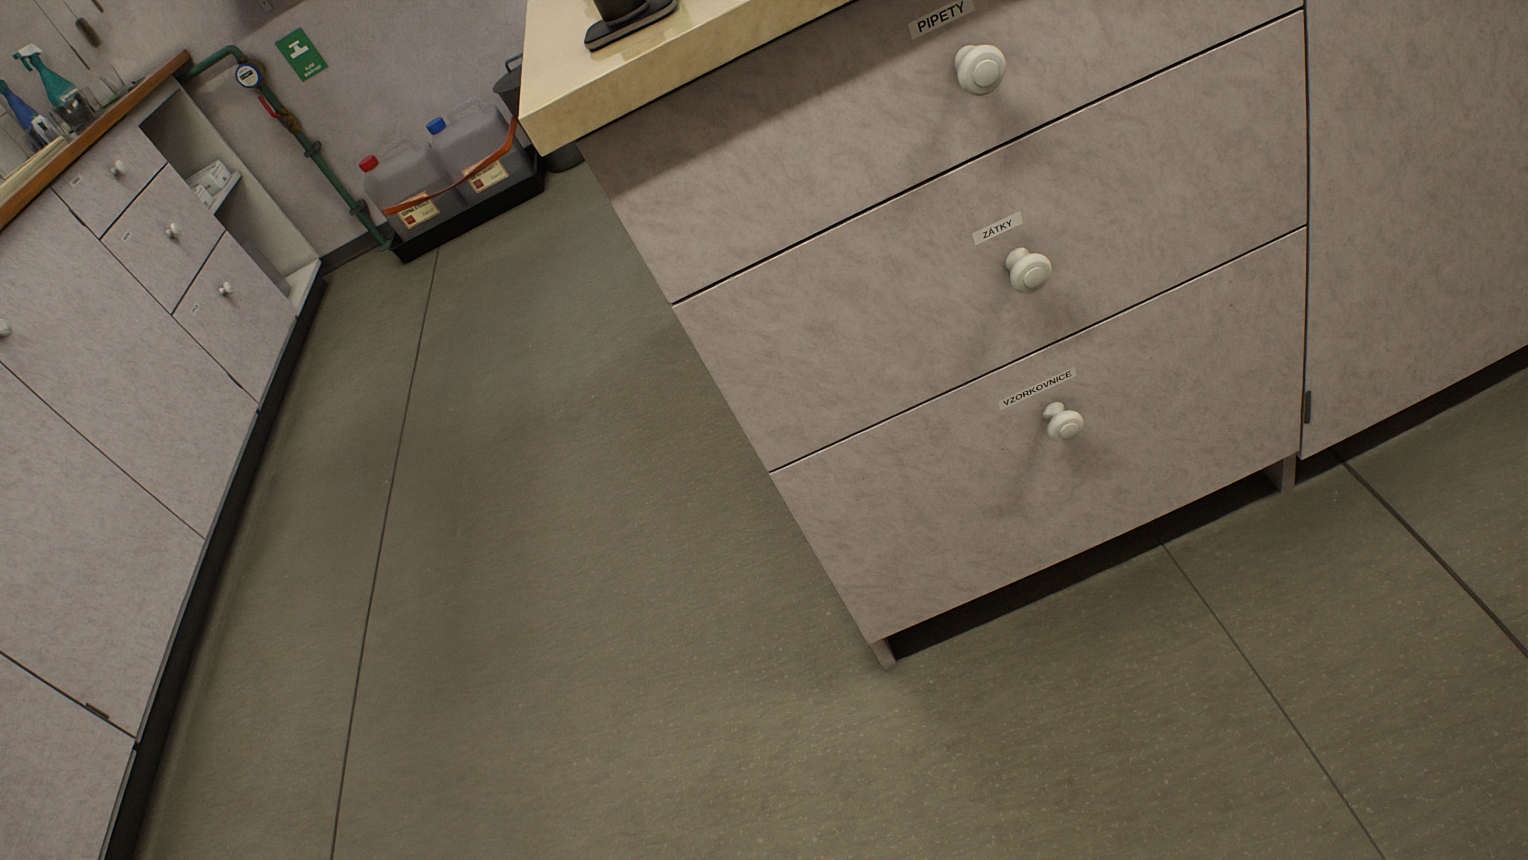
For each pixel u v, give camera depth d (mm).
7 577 1306
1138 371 813
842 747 1024
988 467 854
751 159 611
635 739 1149
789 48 568
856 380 753
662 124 583
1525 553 835
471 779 1209
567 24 673
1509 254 820
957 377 773
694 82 570
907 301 712
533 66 621
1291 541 969
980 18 579
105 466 1617
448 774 1231
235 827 1318
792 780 1020
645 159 596
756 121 594
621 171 598
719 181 616
